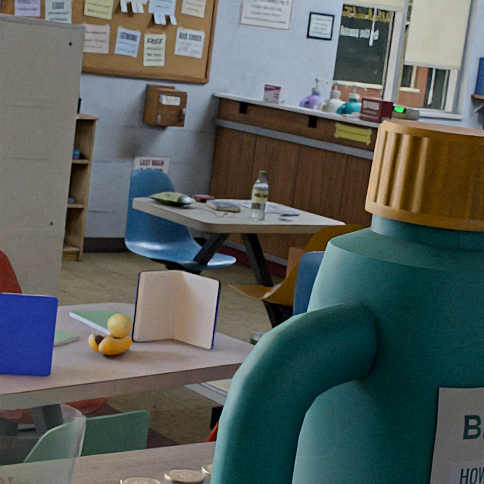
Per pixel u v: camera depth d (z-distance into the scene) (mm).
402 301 473
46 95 4118
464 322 477
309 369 456
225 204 6004
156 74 8708
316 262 4636
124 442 2566
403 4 10012
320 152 8281
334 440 497
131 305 3791
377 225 502
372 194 502
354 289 485
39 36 4063
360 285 483
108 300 7328
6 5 7976
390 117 7860
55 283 4272
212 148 9134
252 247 5897
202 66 8930
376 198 499
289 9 9295
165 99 8618
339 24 9602
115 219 8768
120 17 8470
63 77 4141
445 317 474
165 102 8623
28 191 4146
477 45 10506
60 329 3407
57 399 2899
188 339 3421
